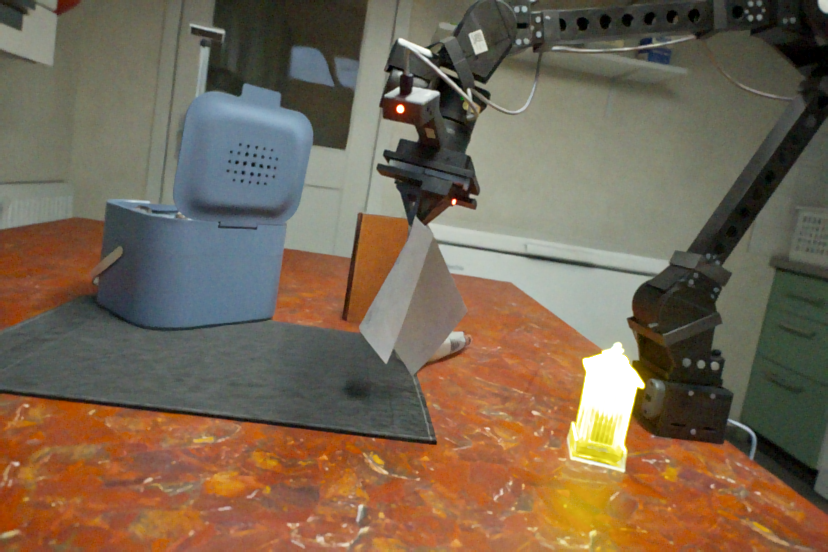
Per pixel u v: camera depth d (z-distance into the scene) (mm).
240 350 776
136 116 2517
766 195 735
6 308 803
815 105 725
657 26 687
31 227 1419
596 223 2722
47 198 2192
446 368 857
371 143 2605
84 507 412
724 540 509
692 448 706
